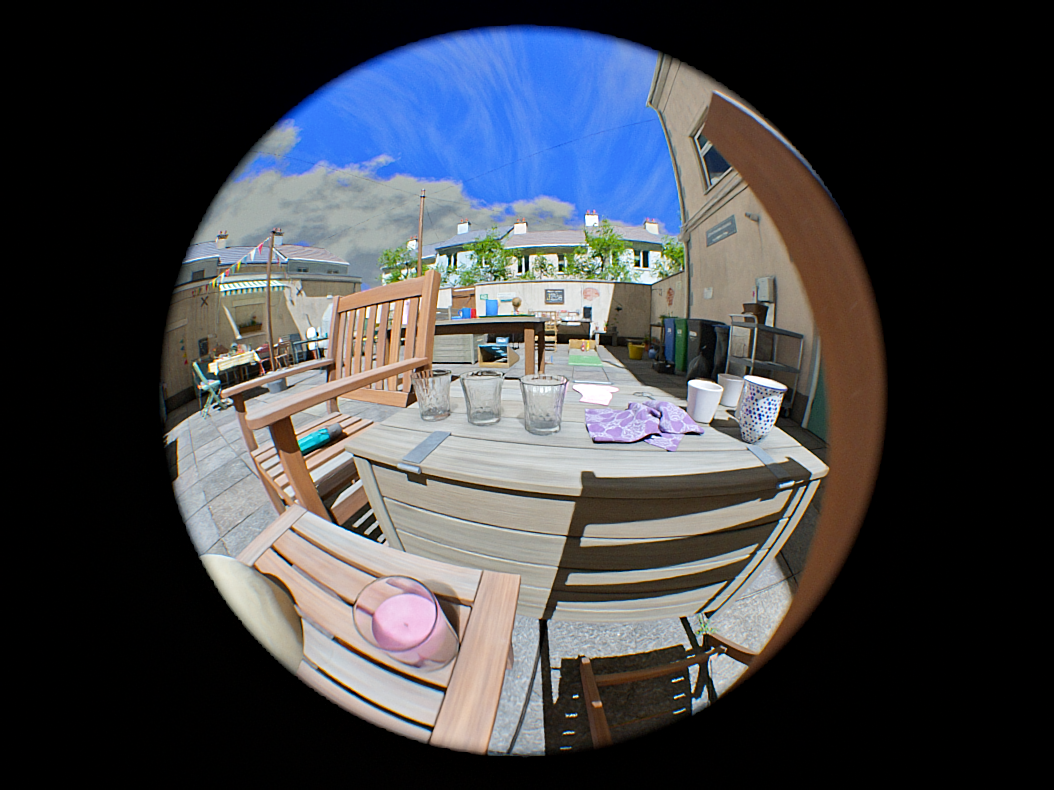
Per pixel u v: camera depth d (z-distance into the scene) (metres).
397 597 0.166
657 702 0.161
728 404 0.523
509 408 0.564
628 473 0.308
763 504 0.250
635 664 0.302
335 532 0.280
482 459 0.355
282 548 0.207
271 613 0.078
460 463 0.343
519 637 0.428
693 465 0.306
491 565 0.396
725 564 0.297
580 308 7.257
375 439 0.401
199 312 2.007
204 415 1.466
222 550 0.287
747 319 1.627
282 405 0.283
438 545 0.411
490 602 0.216
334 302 0.836
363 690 0.067
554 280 7.141
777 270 1.525
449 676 0.119
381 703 0.060
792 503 0.234
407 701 0.075
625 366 3.953
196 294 1.708
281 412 0.276
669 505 0.285
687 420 0.406
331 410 0.864
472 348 4.057
